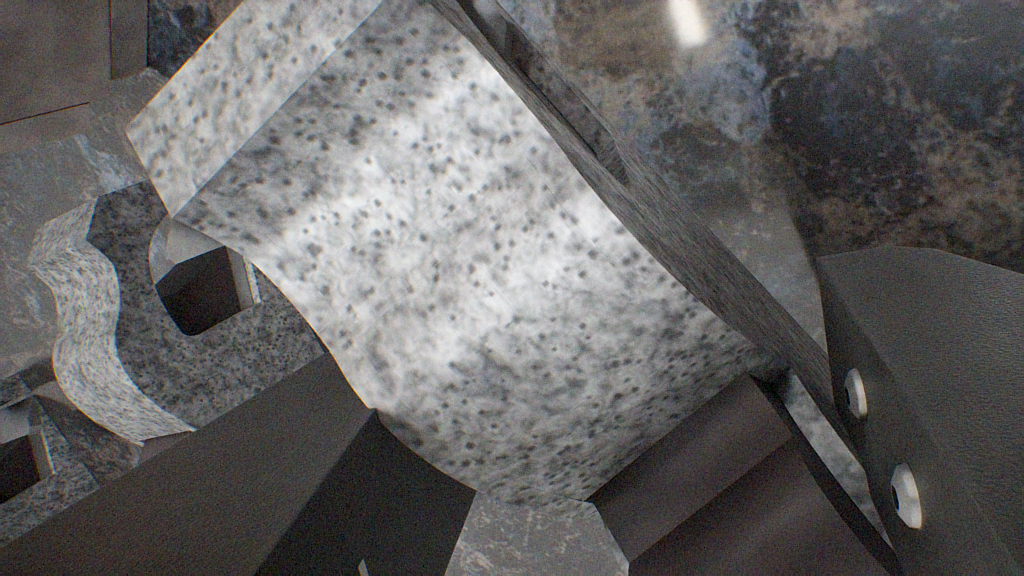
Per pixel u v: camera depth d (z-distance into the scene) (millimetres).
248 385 256
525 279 89
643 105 197
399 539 93
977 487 59
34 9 216
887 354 83
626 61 194
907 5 166
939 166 177
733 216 200
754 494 101
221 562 68
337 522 80
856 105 178
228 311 259
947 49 167
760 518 99
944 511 67
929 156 177
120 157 280
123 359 228
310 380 106
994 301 91
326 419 93
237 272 264
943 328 87
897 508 79
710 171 198
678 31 186
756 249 202
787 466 101
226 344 253
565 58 200
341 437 87
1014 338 82
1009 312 88
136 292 234
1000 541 54
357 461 86
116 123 273
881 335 88
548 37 199
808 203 192
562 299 89
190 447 93
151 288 237
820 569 95
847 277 107
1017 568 51
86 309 239
